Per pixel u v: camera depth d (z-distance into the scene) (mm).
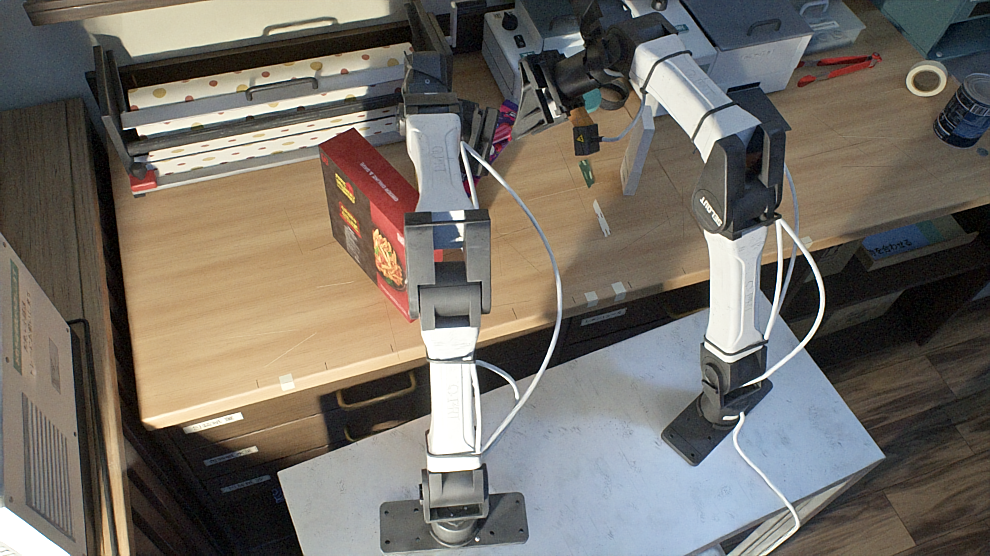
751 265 1001
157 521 1129
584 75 1110
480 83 1530
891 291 1821
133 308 1195
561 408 1187
